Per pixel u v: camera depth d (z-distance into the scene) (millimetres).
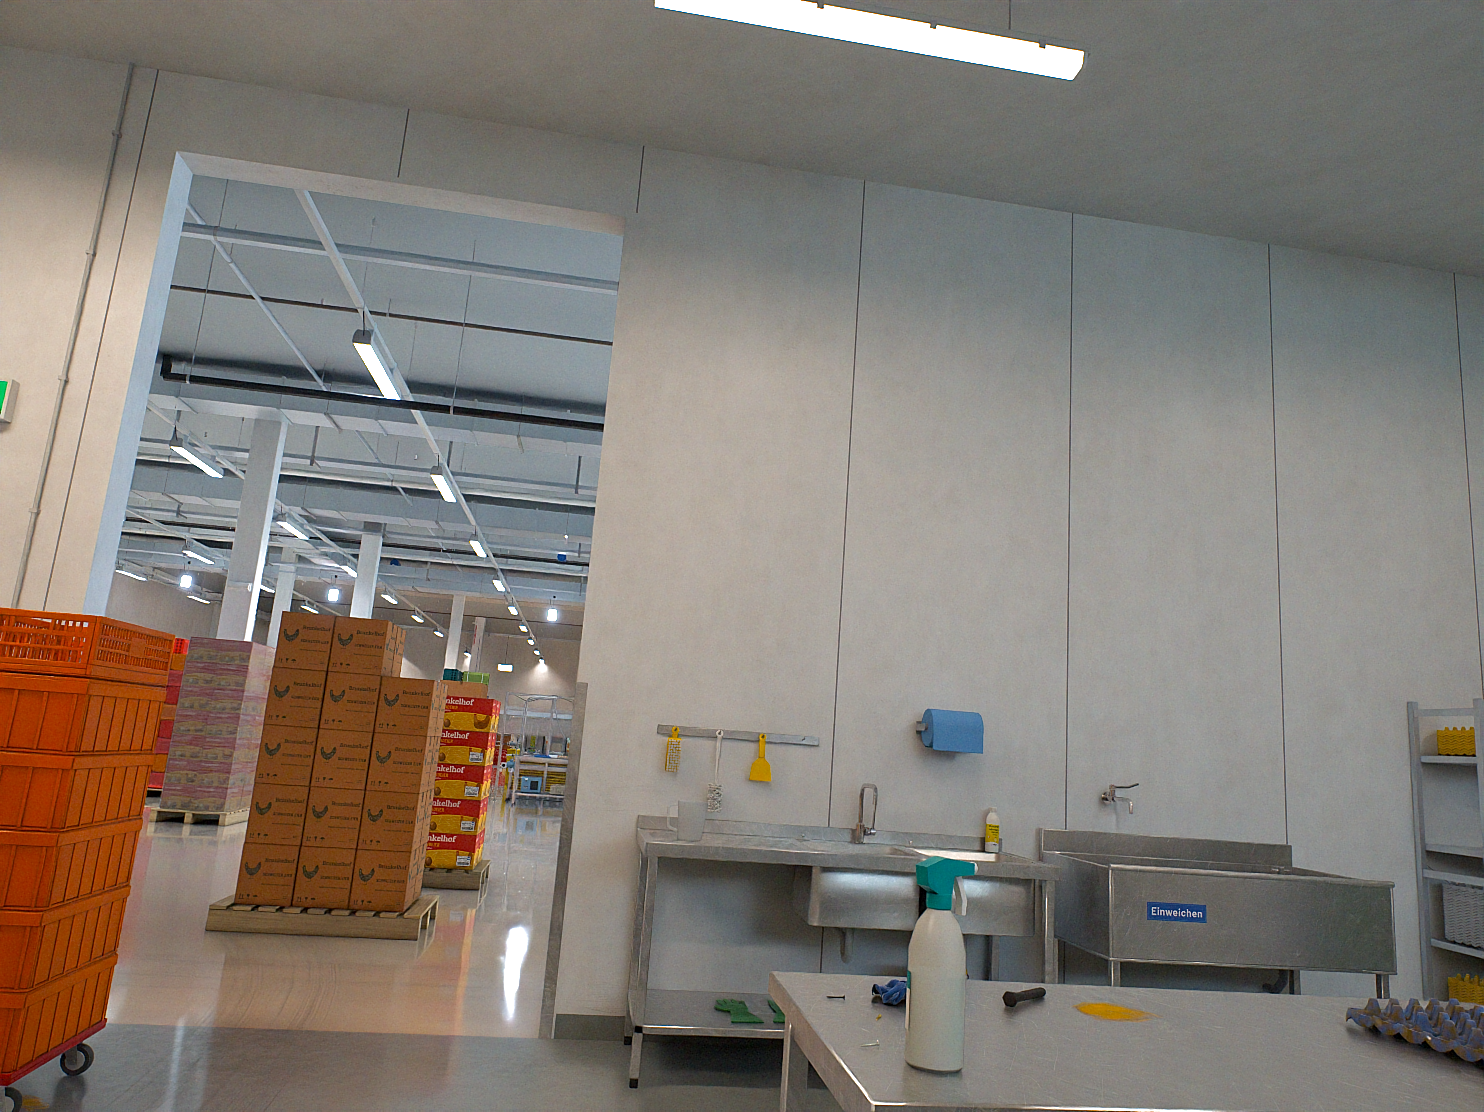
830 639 4744
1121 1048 1529
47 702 3141
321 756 6150
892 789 4659
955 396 5073
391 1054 3884
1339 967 4131
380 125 4866
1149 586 5046
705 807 4514
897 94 4526
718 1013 3995
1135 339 5292
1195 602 5069
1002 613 4900
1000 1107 1231
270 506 13303
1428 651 5222
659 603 4650
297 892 5992
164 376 8546
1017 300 5227
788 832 4532
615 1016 4293
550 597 25887
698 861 4467
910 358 5073
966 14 4014
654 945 4374
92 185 4600
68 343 4434
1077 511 5060
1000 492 5015
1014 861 4385
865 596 4809
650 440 4786
